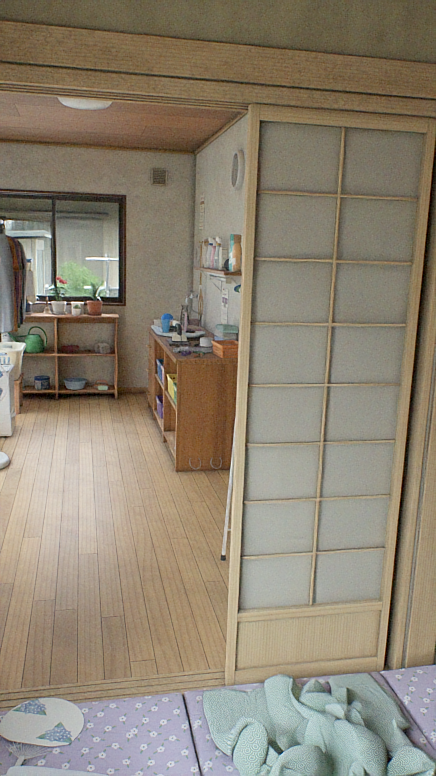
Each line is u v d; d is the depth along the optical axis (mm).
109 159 5960
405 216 1938
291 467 2037
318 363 1981
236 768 1718
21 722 1848
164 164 6066
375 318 1987
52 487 3863
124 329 6315
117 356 6095
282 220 1866
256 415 1977
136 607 2596
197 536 3262
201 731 1843
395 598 2216
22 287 5095
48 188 5908
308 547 2109
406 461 2131
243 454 1967
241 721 1718
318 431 2029
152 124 4852
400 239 1950
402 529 2162
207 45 1674
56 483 3930
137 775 1682
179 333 4652
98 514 3492
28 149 5807
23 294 5098
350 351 1994
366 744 1651
